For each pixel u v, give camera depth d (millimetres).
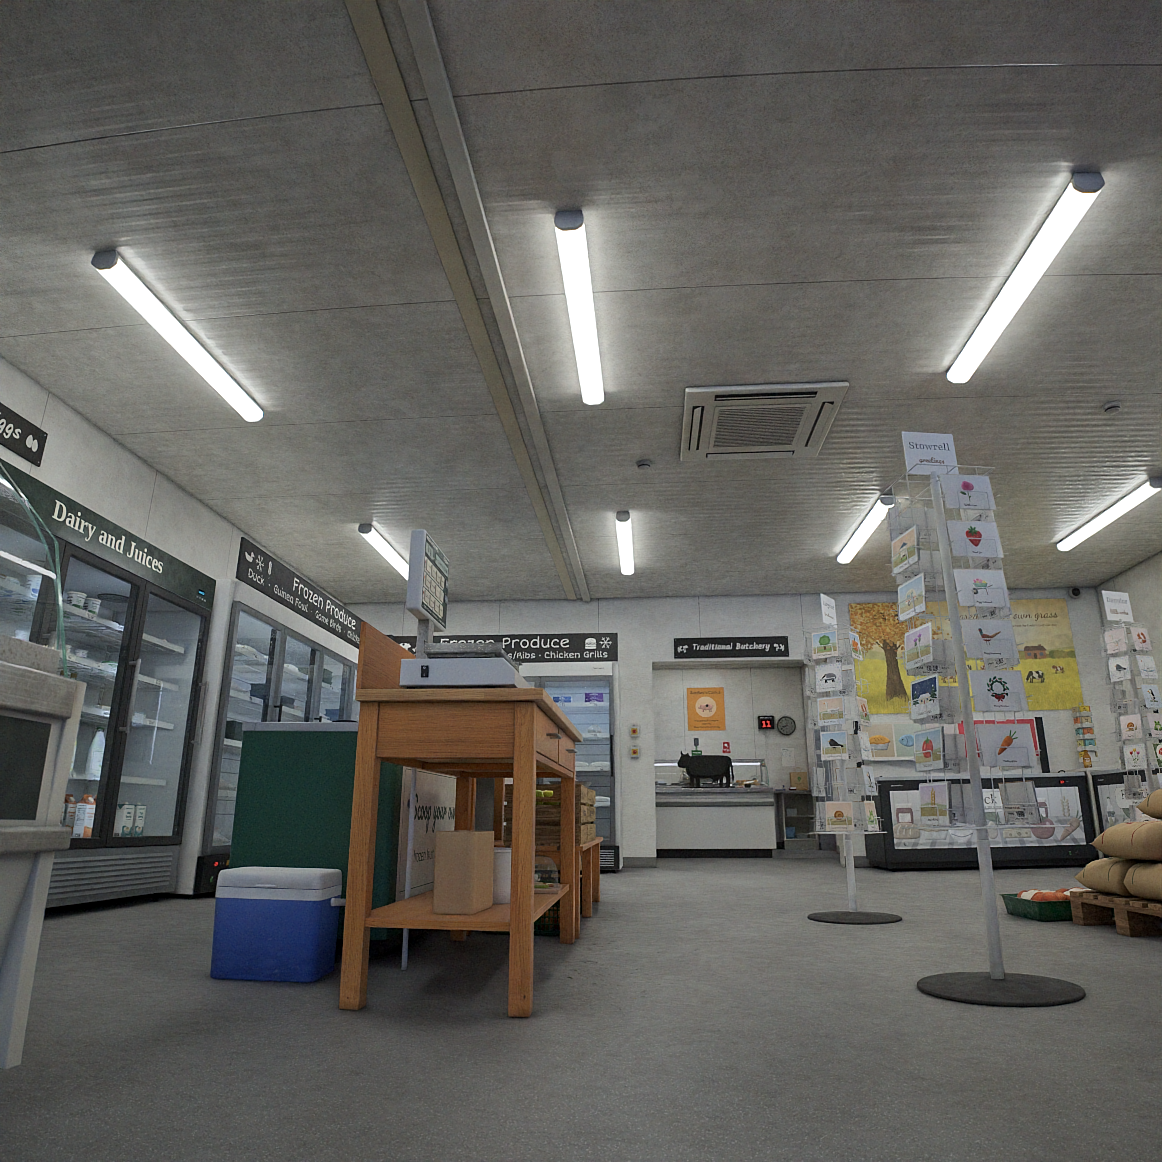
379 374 4443
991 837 7131
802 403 4664
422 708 2351
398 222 3280
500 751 2291
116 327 3969
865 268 3539
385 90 2638
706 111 2736
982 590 2504
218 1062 1610
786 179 3037
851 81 2598
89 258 3451
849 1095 1447
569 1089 1504
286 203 3163
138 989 2240
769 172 3005
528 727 2295
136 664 4152
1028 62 2491
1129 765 3996
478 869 2371
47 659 1312
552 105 2718
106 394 4620
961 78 2566
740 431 4994
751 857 9890
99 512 5029
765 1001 2232
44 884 1249
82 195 3080
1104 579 8230
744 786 10262
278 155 2919
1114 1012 1954
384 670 2564
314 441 5244
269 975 2439
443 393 4648
